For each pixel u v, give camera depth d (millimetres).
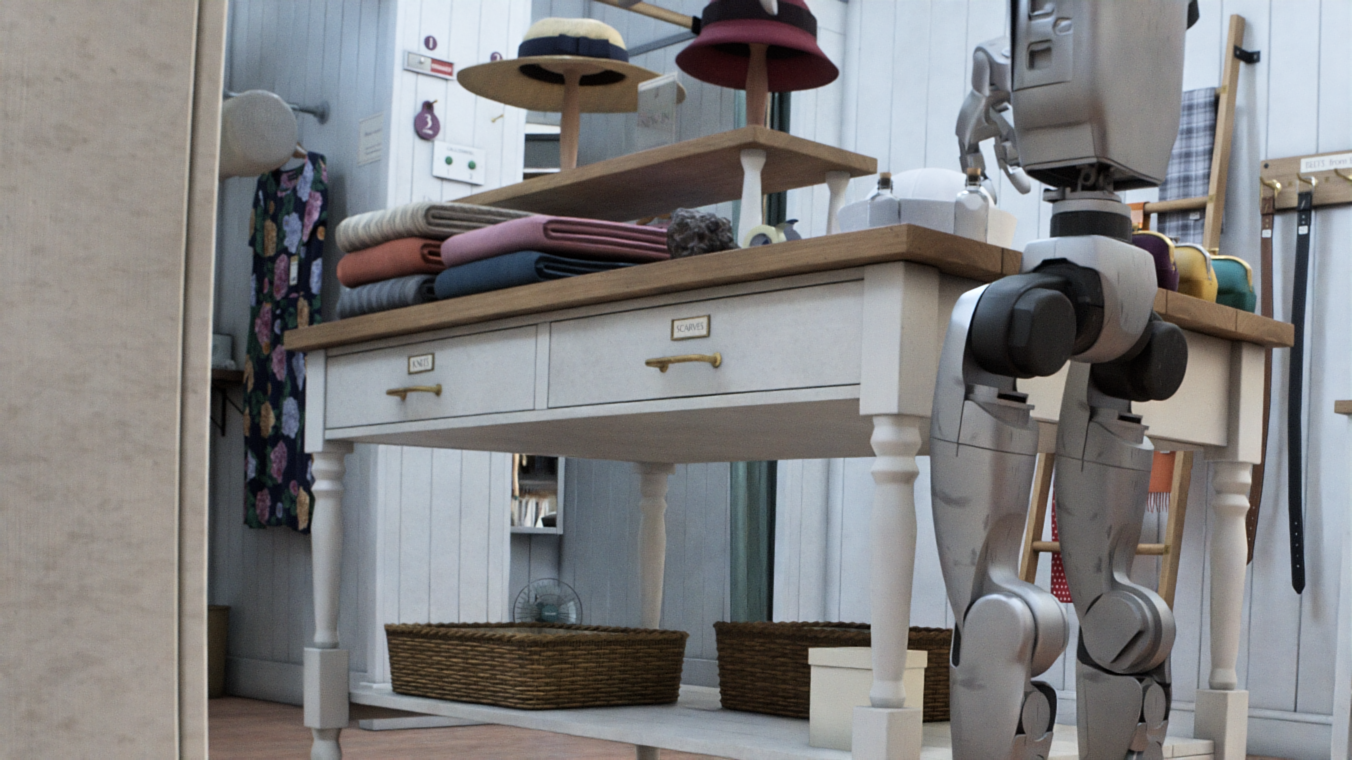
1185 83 4147
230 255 4763
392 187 3856
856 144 4892
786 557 4944
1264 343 2359
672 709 2607
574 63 2750
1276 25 3967
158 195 619
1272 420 4058
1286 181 3962
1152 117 1763
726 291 2011
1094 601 1930
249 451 4485
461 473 4098
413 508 4005
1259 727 4119
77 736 619
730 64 2559
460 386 2394
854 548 4988
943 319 1902
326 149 4367
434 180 3940
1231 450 2359
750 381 1992
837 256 1843
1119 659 1910
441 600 4092
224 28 635
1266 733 4108
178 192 625
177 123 620
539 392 2268
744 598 4922
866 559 4959
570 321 2215
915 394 1853
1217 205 3964
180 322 634
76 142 591
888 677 1892
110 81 598
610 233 2307
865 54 4849
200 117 632
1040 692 1744
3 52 565
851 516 4989
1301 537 3960
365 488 4287
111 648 626
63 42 582
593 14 5676
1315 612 4017
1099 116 1697
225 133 766
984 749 1737
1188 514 4232
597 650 2571
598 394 2183
